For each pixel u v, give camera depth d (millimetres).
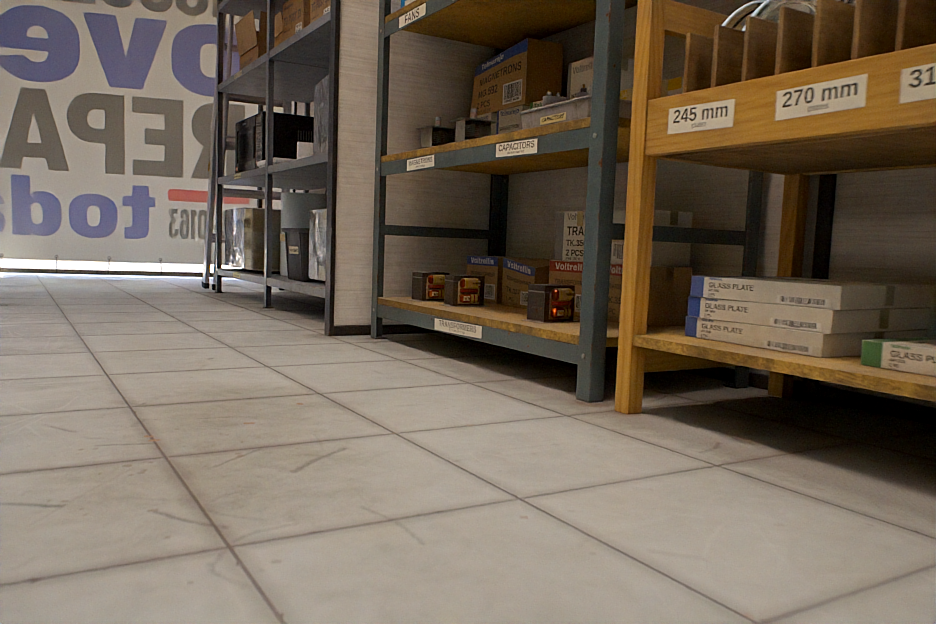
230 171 4922
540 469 979
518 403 1386
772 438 1192
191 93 4812
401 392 1447
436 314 1910
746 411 1390
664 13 1273
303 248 2863
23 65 4549
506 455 1038
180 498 822
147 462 946
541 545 729
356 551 699
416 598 611
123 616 565
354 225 2262
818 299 1114
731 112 1128
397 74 2283
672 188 1849
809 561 715
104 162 4720
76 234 4720
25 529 721
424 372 1681
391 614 583
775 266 1606
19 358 1667
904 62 912
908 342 1025
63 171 4664
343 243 2250
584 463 1014
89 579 623
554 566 682
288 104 3993
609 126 1371
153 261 4854
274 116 3328
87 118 4670
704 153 1235
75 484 854
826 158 1238
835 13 1046
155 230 4838
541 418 1271
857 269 1452
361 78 2227
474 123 1945
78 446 1005
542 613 594
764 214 1627
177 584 620
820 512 853
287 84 3472
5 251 4625
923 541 777
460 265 2461
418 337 2301
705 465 1026
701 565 696
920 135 978
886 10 1009
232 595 604
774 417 1348
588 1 1878
